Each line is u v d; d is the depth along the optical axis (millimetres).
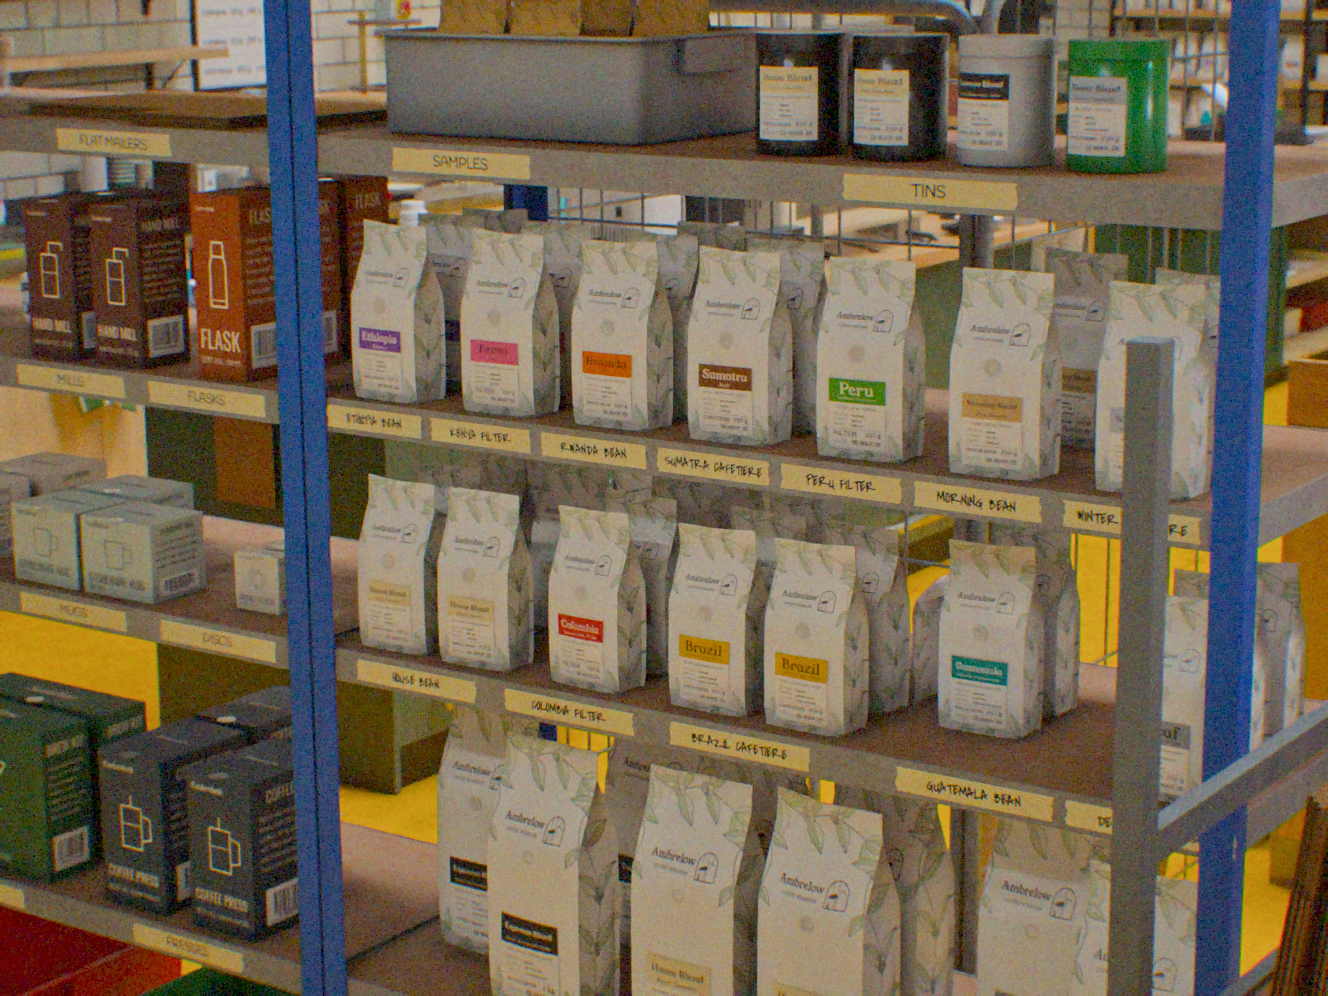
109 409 7529
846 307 2784
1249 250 2465
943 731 2890
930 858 3047
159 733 3613
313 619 3238
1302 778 2740
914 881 3006
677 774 3059
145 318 3362
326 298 3380
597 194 6445
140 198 3500
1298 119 12737
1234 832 2588
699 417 2891
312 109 3089
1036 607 2864
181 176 7796
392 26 9180
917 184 2655
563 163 2902
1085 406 2826
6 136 3398
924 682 3008
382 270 3127
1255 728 2714
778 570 2899
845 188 2703
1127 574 2151
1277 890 5053
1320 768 2782
